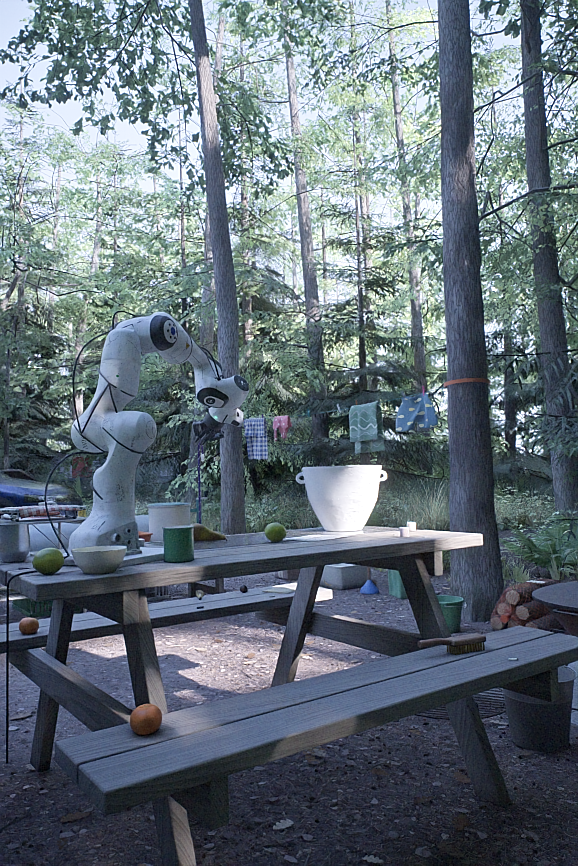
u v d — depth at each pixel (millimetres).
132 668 1607
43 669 2051
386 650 2348
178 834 1422
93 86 8445
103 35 8732
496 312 9602
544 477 13516
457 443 4448
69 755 1248
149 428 1805
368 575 5406
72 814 1925
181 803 1305
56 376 15285
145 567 1660
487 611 4286
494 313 9583
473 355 4450
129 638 1625
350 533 2441
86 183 20933
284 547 2038
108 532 1751
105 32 8123
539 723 2275
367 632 2428
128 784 1123
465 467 4403
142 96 8395
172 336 1964
